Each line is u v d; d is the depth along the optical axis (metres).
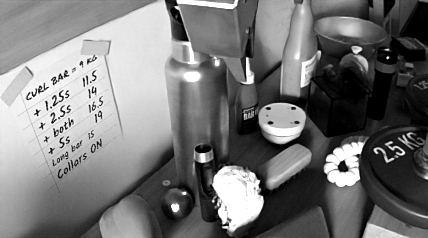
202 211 0.503
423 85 0.554
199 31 0.264
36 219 0.475
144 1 0.505
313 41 0.680
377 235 0.410
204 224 0.507
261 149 0.632
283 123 0.603
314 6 1.081
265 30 0.866
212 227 0.502
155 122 0.635
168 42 0.602
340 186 0.552
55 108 0.455
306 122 0.689
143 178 0.651
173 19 0.403
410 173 0.398
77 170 0.516
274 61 0.956
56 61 0.438
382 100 0.661
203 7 0.239
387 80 0.638
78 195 0.532
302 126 0.605
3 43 0.353
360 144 0.568
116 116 0.552
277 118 0.615
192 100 0.438
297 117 0.615
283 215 0.513
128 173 0.614
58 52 0.437
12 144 0.416
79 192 0.532
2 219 0.426
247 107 0.635
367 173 0.398
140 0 0.499
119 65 0.529
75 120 0.489
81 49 0.463
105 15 0.458
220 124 0.469
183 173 0.510
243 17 0.259
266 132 0.614
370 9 1.564
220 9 0.236
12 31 0.357
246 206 0.446
